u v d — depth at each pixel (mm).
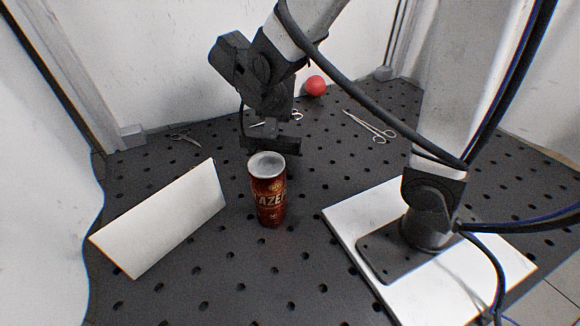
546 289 1084
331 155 539
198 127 617
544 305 1038
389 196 436
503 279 284
